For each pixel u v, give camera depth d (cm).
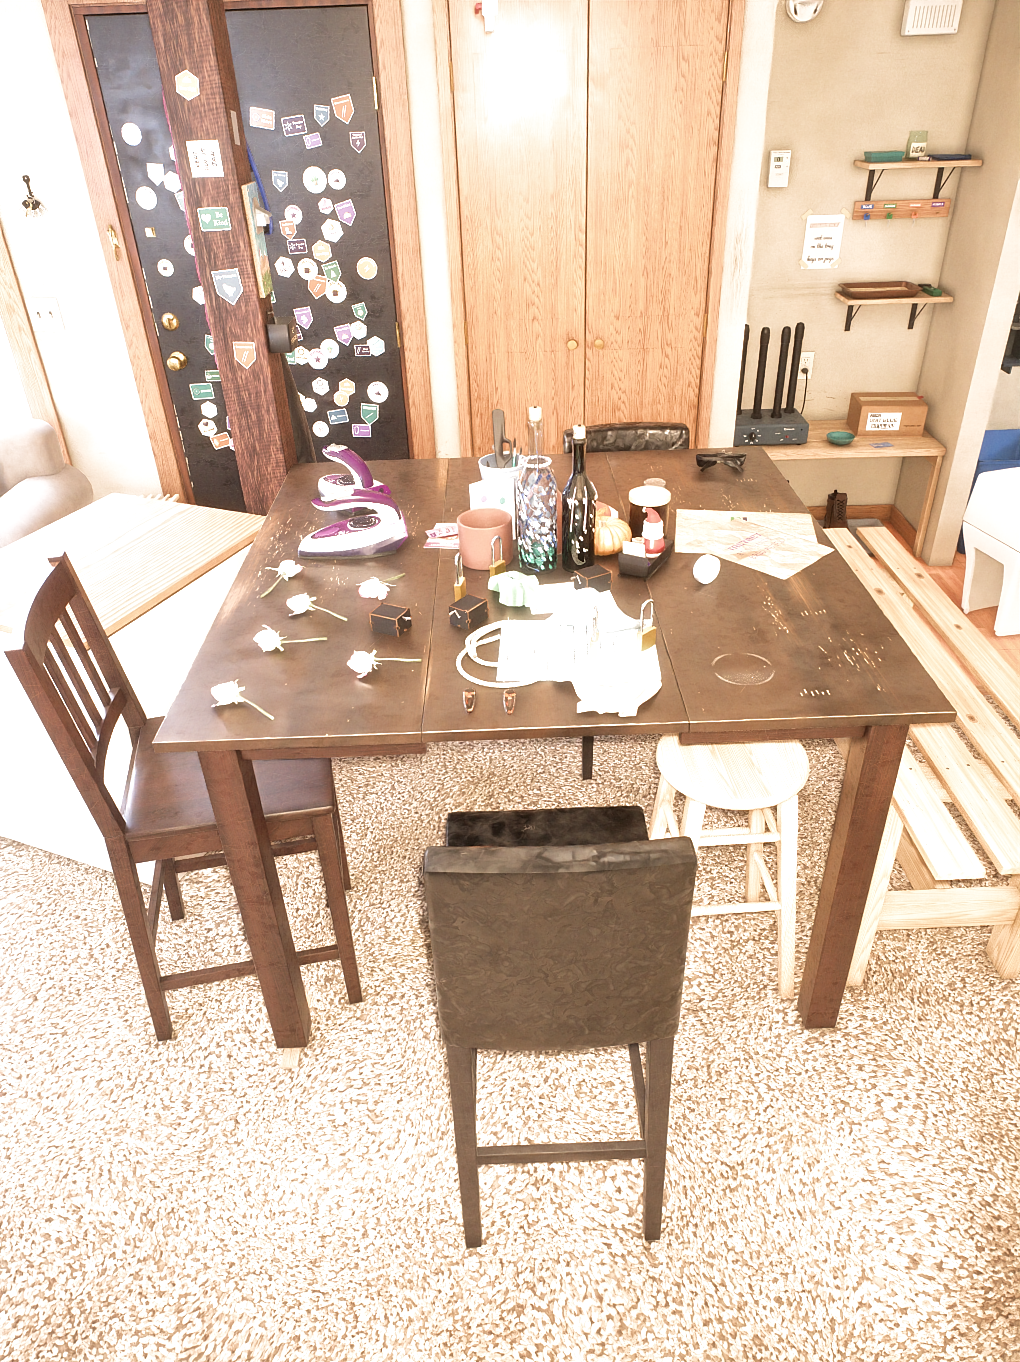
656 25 302.6
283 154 322.7
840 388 415.1
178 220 334.0
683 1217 179.7
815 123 360.0
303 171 325.5
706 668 173.6
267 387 256.3
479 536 205.9
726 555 212.9
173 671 241.2
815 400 418.0
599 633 176.9
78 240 337.4
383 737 159.6
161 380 364.4
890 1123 194.4
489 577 207.7
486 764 299.7
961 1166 186.4
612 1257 174.0
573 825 180.0
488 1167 189.1
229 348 250.7
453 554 218.2
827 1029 213.7
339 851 228.9
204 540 260.4
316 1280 172.2
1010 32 329.3
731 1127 194.7
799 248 384.1
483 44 305.5
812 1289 168.5
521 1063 208.7
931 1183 183.7
